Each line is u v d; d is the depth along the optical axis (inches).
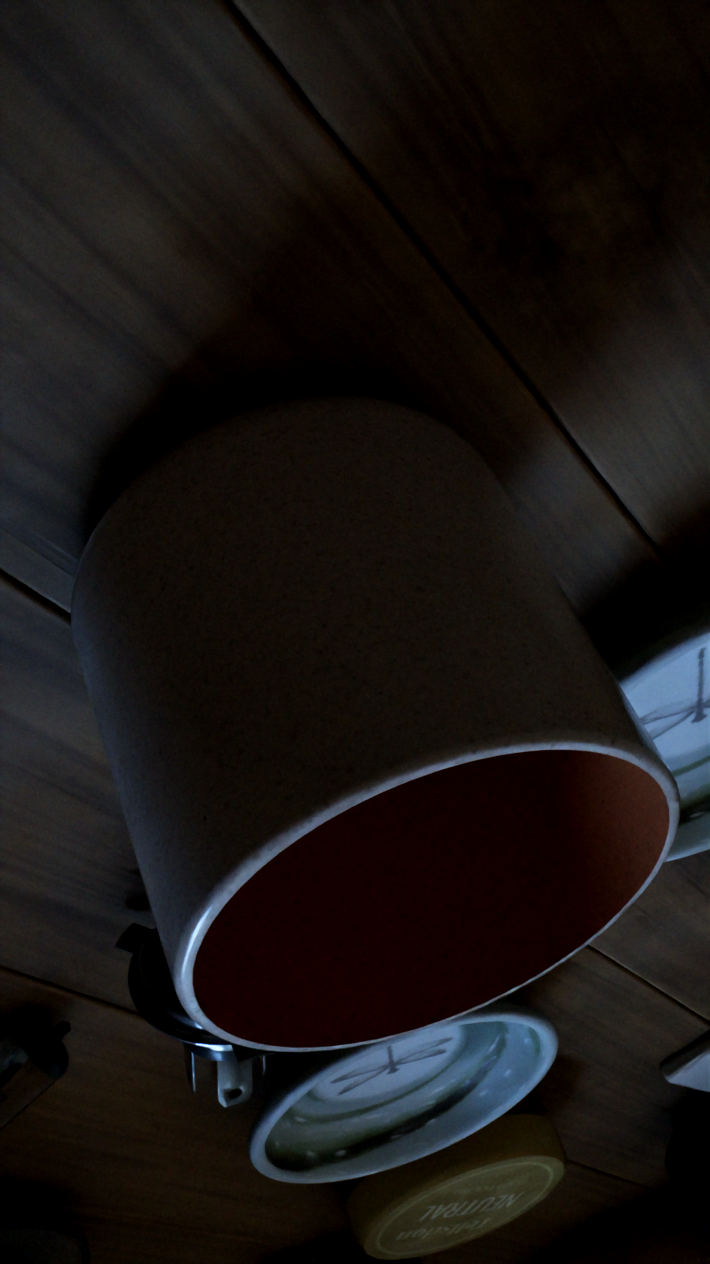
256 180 8.30
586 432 10.83
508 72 8.35
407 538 8.36
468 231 9.09
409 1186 19.08
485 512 8.92
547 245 9.39
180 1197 19.09
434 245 9.08
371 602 8.00
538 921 9.81
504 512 9.17
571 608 8.91
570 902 9.69
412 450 9.01
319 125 8.21
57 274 8.32
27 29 7.24
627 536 11.91
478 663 7.77
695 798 14.54
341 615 7.96
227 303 8.86
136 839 8.57
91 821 12.33
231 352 9.15
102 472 9.52
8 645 10.43
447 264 9.23
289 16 7.66
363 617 7.93
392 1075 17.52
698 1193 22.41
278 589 8.16
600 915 9.48
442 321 9.55
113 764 8.95
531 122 8.66
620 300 9.96
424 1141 18.17
